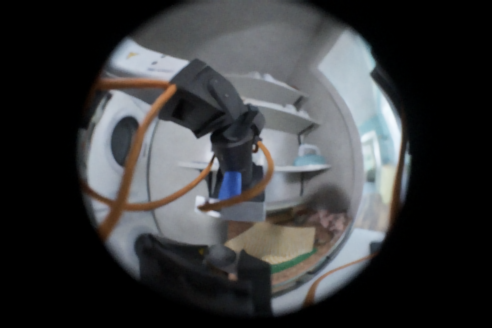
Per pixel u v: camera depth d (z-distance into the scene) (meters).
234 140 0.102
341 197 0.239
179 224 0.411
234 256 0.051
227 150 0.103
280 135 0.669
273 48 0.364
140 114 0.258
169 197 0.052
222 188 0.117
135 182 0.241
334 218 0.153
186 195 0.488
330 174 0.395
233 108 0.083
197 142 0.575
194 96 0.057
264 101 0.728
